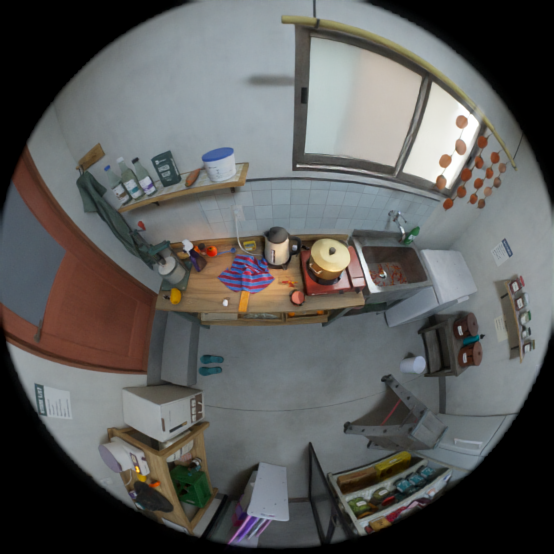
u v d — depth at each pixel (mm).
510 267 377
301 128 522
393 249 1049
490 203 519
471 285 799
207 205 809
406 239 1004
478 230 738
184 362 1183
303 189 758
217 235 1037
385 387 1159
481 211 651
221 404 1150
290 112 434
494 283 569
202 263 969
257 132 505
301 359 1393
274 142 549
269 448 910
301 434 991
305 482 636
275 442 949
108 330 704
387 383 1108
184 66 199
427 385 1055
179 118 391
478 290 769
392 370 1243
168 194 522
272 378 1303
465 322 775
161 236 987
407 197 739
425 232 1005
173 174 519
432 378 1083
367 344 1424
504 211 372
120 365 716
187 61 183
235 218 834
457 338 849
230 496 468
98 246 635
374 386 1185
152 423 516
